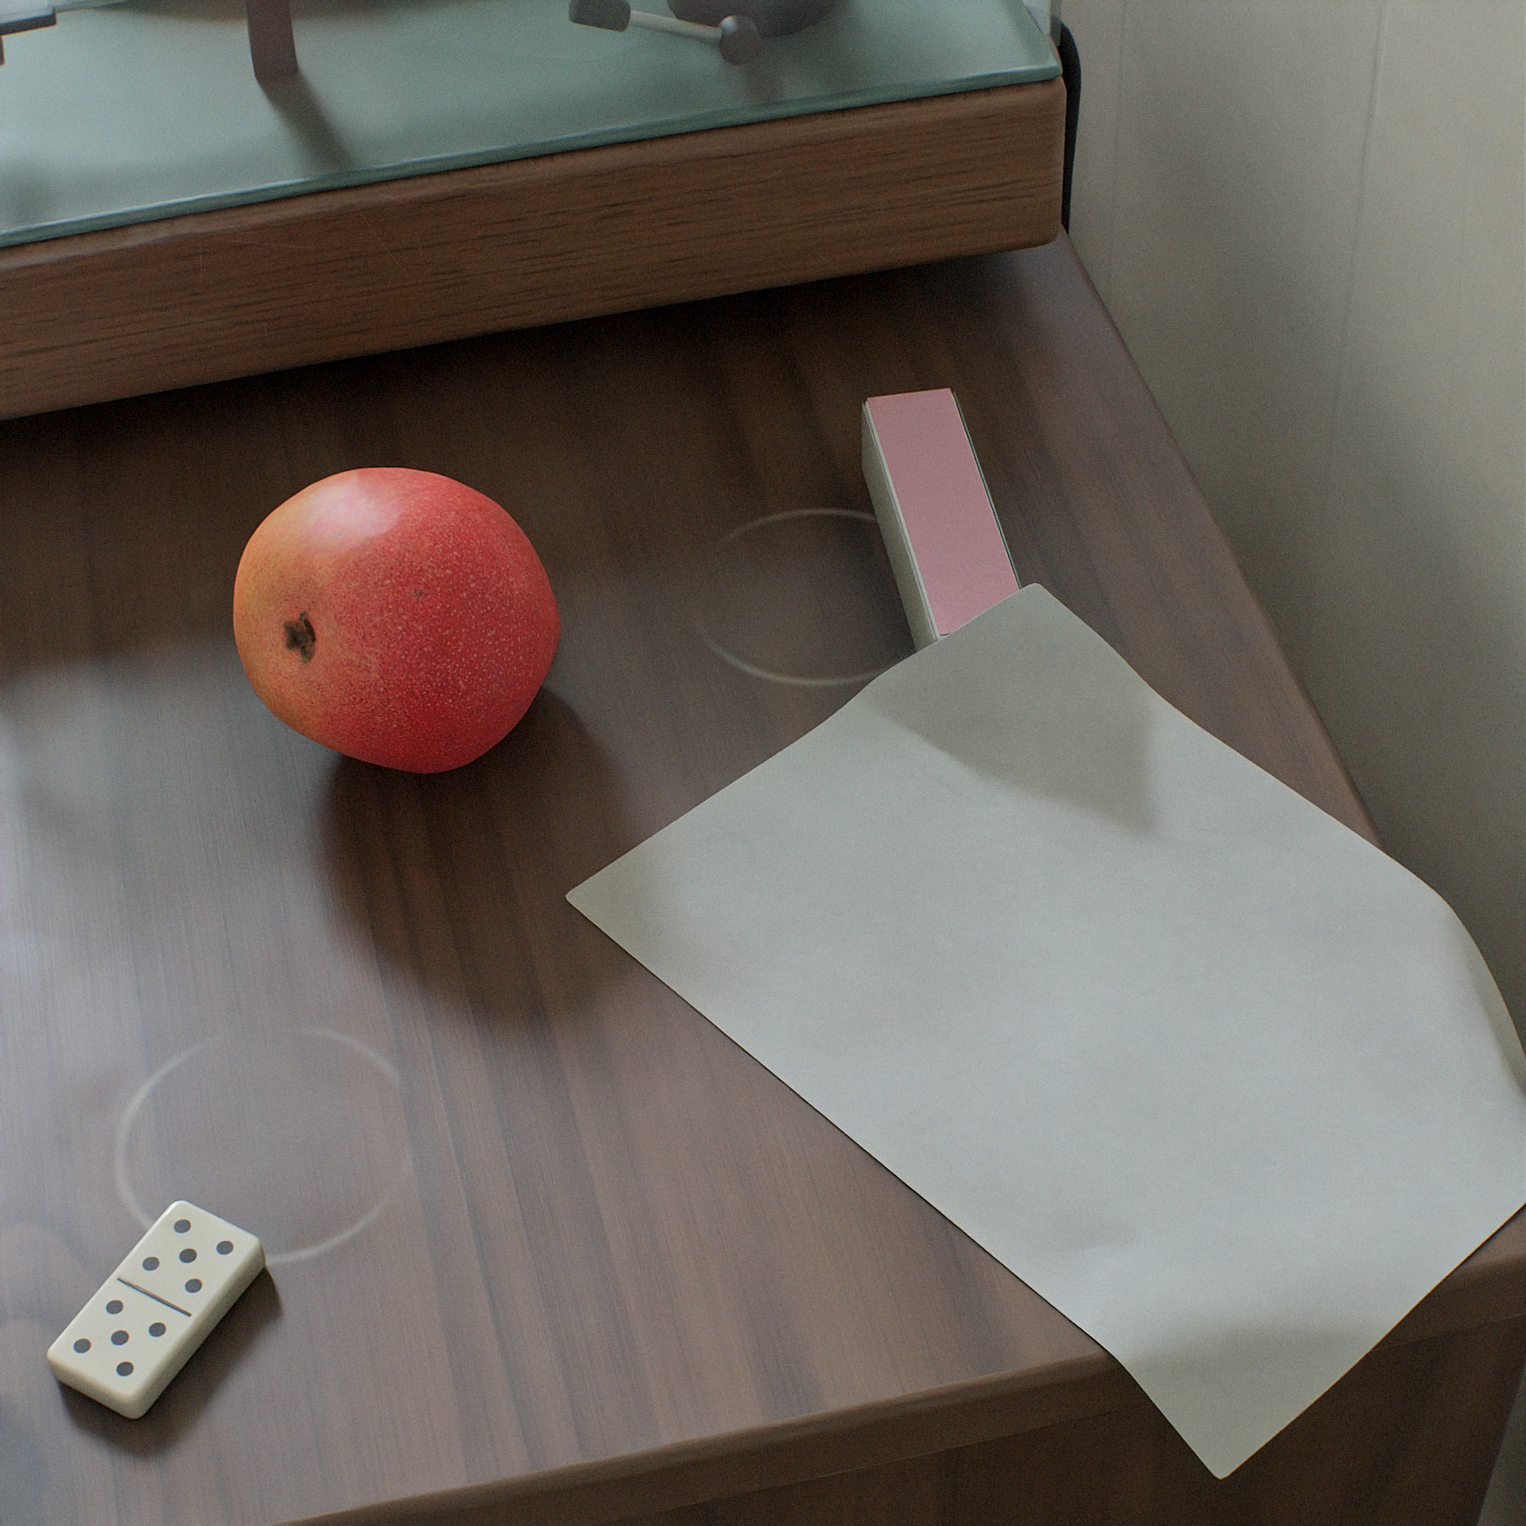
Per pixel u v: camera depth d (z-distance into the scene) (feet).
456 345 2.859
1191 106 3.396
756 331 2.861
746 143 2.687
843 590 2.610
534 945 2.343
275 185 2.618
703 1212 2.166
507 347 2.855
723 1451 2.038
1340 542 3.197
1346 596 3.210
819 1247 2.142
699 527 2.671
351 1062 2.268
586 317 2.783
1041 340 2.841
